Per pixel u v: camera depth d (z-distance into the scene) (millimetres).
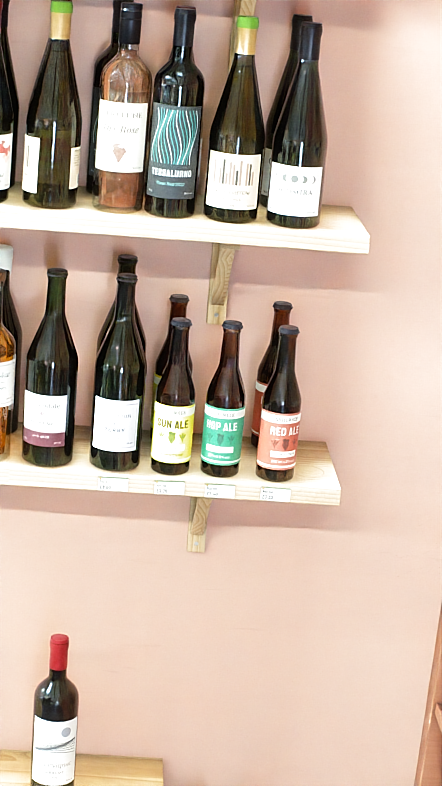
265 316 2686
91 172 2522
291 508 2797
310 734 2941
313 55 2373
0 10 2339
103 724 2908
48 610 2829
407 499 2806
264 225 2434
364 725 2942
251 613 2856
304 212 2422
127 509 2779
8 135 2387
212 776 2956
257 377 2719
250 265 2657
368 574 2846
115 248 2633
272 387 2523
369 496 2800
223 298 2635
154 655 2870
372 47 2556
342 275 2672
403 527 2822
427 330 2712
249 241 2419
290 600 2853
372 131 2599
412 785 2990
